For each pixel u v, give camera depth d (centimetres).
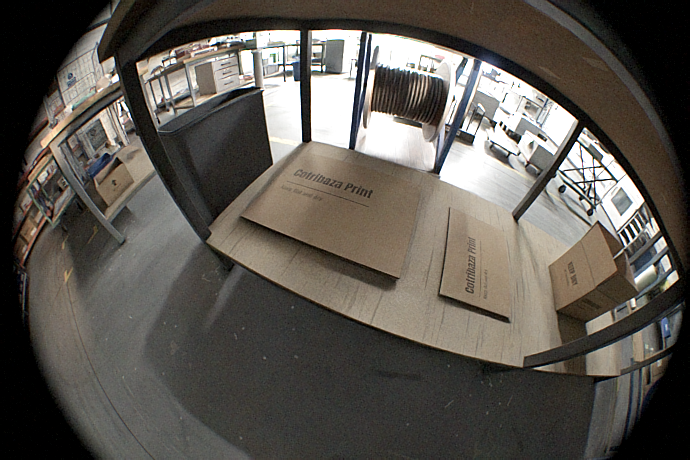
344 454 39.4
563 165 262.6
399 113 101.4
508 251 65.5
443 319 48.9
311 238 59.0
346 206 67.9
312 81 292.5
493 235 68.6
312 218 63.6
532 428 36.8
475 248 63.7
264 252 56.4
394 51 662.6
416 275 56.5
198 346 53.9
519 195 133.2
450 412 48.5
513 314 49.9
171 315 57.9
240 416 42.6
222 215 63.1
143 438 21.0
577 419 29.3
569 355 24.4
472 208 77.7
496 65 38.8
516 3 5.5
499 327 47.4
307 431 43.5
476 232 68.4
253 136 69.0
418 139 126.8
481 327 47.6
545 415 38.9
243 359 55.1
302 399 50.2
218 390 46.4
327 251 57.2
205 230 54.7
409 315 49.3
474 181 131.6
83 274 50.6
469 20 17.8
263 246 57.5
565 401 39.7
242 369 52.9
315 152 90.3
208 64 149.4
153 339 49.6
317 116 173.3
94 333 37.0
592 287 34.4
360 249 58.3
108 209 58.9
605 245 31.5
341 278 54.1
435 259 60.4
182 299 63.0
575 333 43.4
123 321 48.4
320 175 77.0
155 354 46.4
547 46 10.4
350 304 50.0
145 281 63.0
